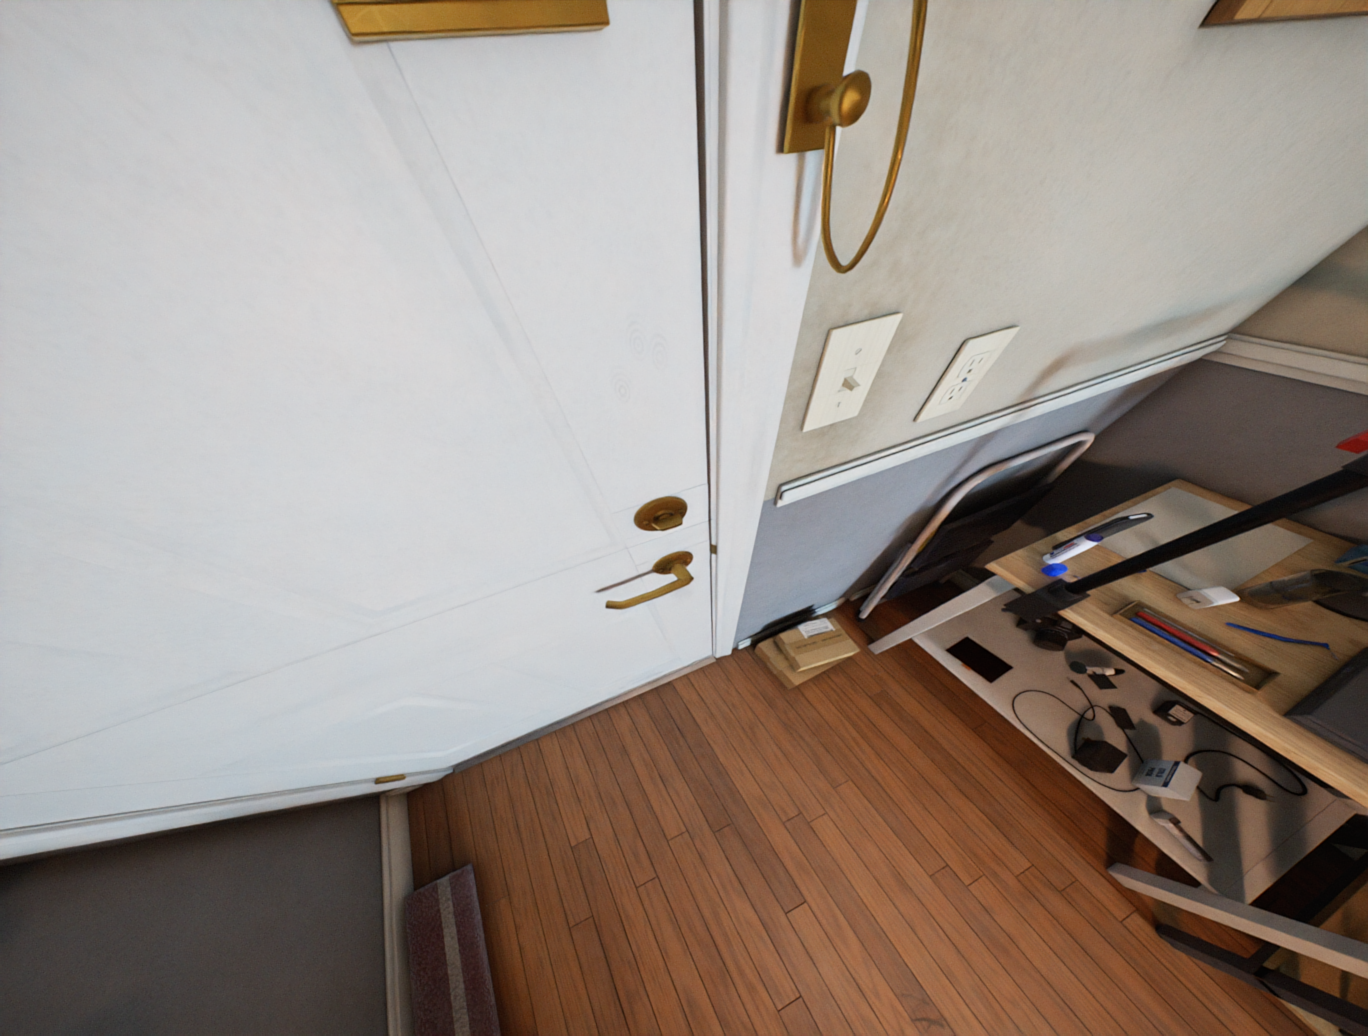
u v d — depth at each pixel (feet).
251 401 0.593
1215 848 2.448
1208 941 2.604
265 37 0.362
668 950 2.768
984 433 1.827
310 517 0.804
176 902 1.956
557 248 0.579
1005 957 2.624
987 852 2.997
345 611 1.129
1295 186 1.187
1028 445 2.335
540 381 0.754
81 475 0.586
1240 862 2.396
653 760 3.619
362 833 3.034
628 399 0.866
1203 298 1.592
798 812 3.262
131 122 0.368
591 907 2.955
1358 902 2.284
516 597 1.419
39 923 1.587
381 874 2.983
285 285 0.501
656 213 0.591
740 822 3.246
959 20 0.538
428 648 1.480
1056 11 0.573
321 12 0.367
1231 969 2.257
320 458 0.709
